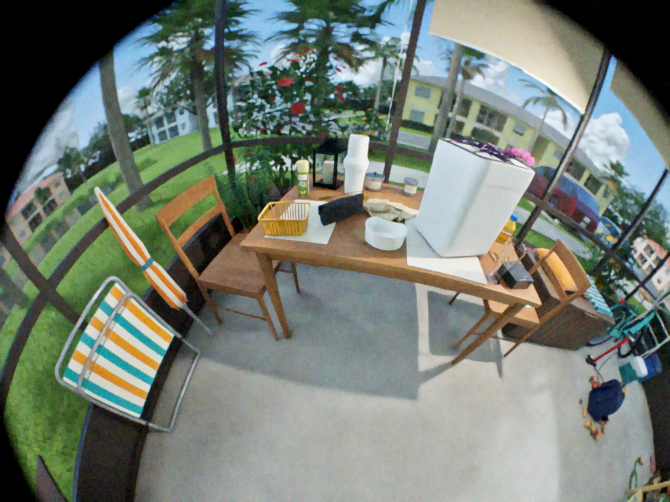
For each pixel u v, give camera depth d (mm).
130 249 553
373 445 980
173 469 698
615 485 652
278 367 1157
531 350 1444
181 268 1040
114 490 386
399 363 1266
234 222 1498
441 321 1489
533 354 1423
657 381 1057
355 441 983
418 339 1379
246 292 879
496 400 1177
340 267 752
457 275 673
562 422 1086
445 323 1483
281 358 1191
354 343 1308
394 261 670
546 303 1100
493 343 1435
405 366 1258
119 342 565
